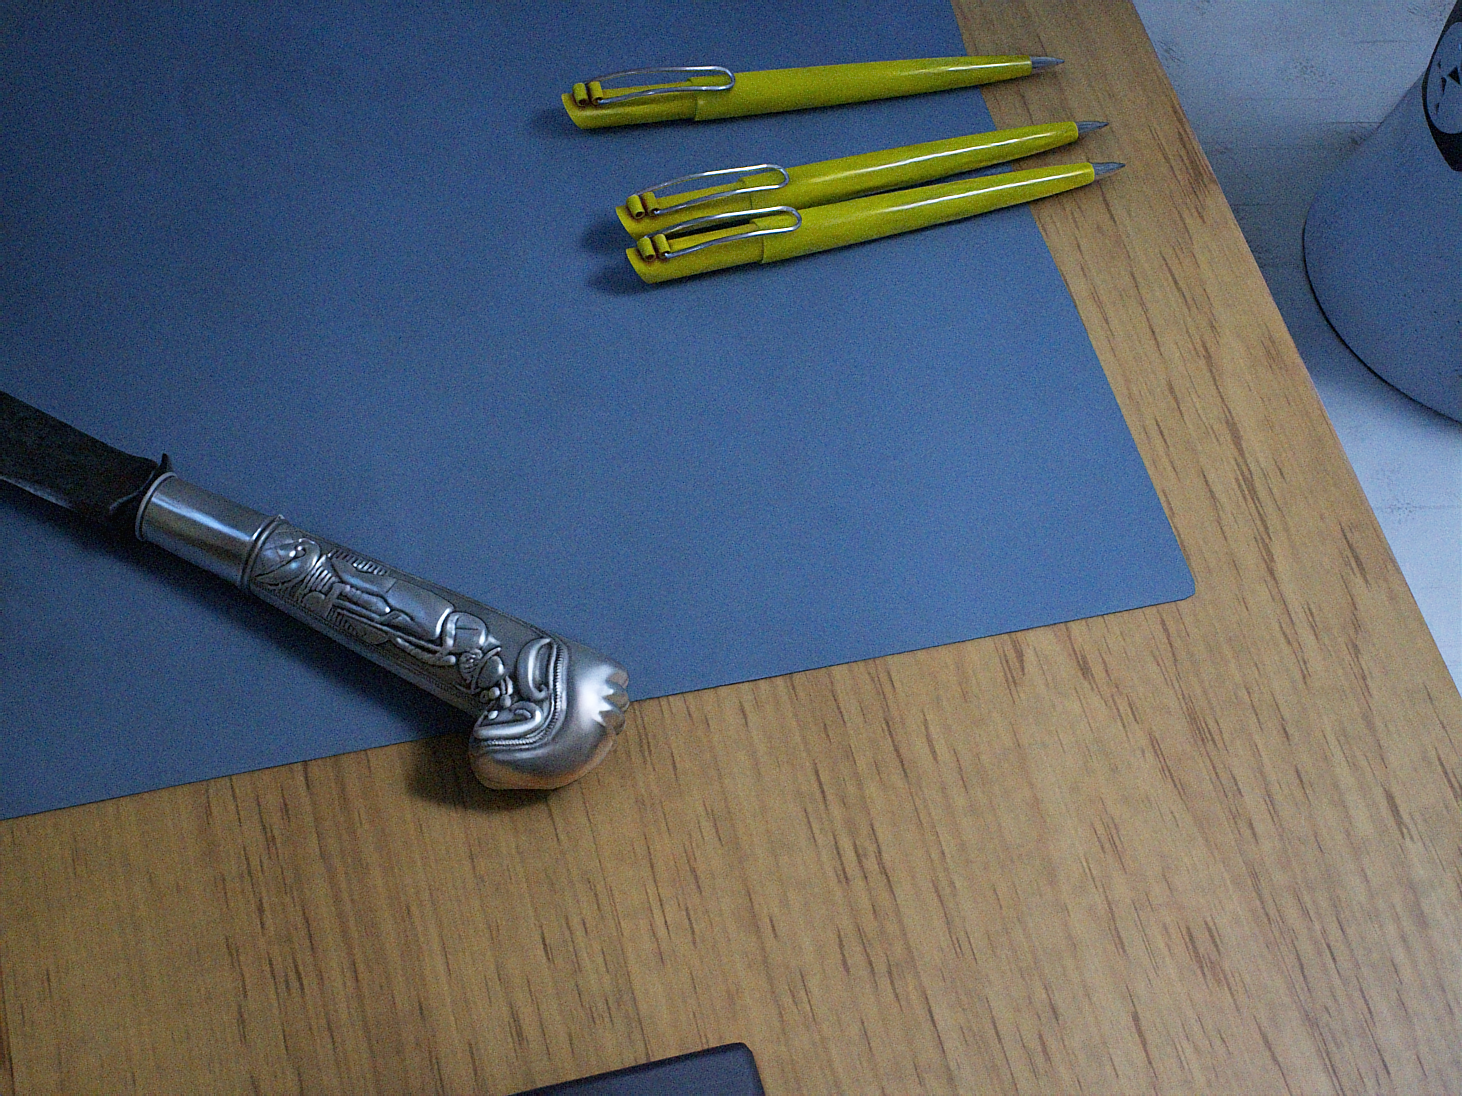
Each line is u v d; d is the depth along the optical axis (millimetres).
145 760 470
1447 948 485
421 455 518
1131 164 593
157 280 535
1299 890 488
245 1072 440
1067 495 534
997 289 565
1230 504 540
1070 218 581
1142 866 487
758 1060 454
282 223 548
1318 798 501
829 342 549
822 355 547
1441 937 486
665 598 506
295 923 457
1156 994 471
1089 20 620
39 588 488
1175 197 589
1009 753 497
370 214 553
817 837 481
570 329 542
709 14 602
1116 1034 466
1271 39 904
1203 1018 470
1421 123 777
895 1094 453
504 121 574
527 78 582
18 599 486
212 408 518
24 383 515
